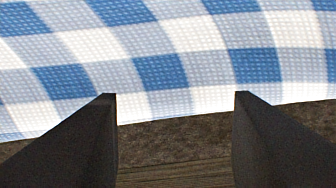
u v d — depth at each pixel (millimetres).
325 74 286
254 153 94
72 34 271
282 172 82
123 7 263
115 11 264
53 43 273
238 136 102
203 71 284
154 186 1970
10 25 266
